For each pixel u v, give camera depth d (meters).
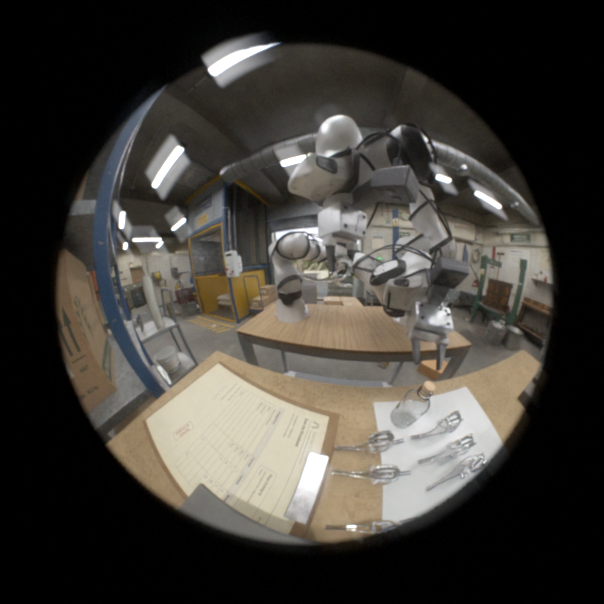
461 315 1.596
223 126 0.494
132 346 0.093
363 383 0.688
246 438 0.097
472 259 1.513
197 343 1.411
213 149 0.784
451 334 0.274
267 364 1.185
